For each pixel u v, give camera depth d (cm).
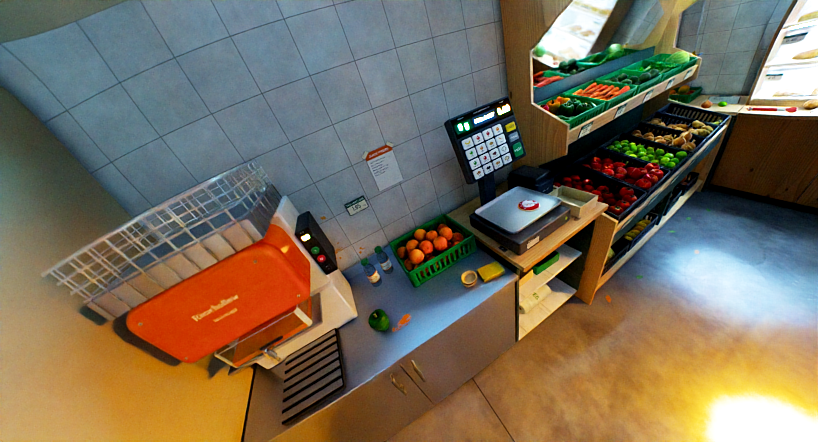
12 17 39.1
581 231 115.0
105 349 44.8
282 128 80.2
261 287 55.6
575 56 119.3
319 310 74.0
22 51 41.4
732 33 141.8
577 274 131.8
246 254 50.9
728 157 151.9
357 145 95.2
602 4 103.6
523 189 110.8
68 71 46.9
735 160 148.6
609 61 141.3
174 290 46.5
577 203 103.3
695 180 169.8
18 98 43.9
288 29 68.3
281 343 66.7
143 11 50.0
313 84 78.6
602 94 123.4
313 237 73.5
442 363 95.3
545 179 107.7
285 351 86.9
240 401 75.5
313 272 80.1
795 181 121.9
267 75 71.3
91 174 58.8
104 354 44.1
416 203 121.9
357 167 99.2
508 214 98.6
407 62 89.5
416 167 112.6
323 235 88.6
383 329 83.7
